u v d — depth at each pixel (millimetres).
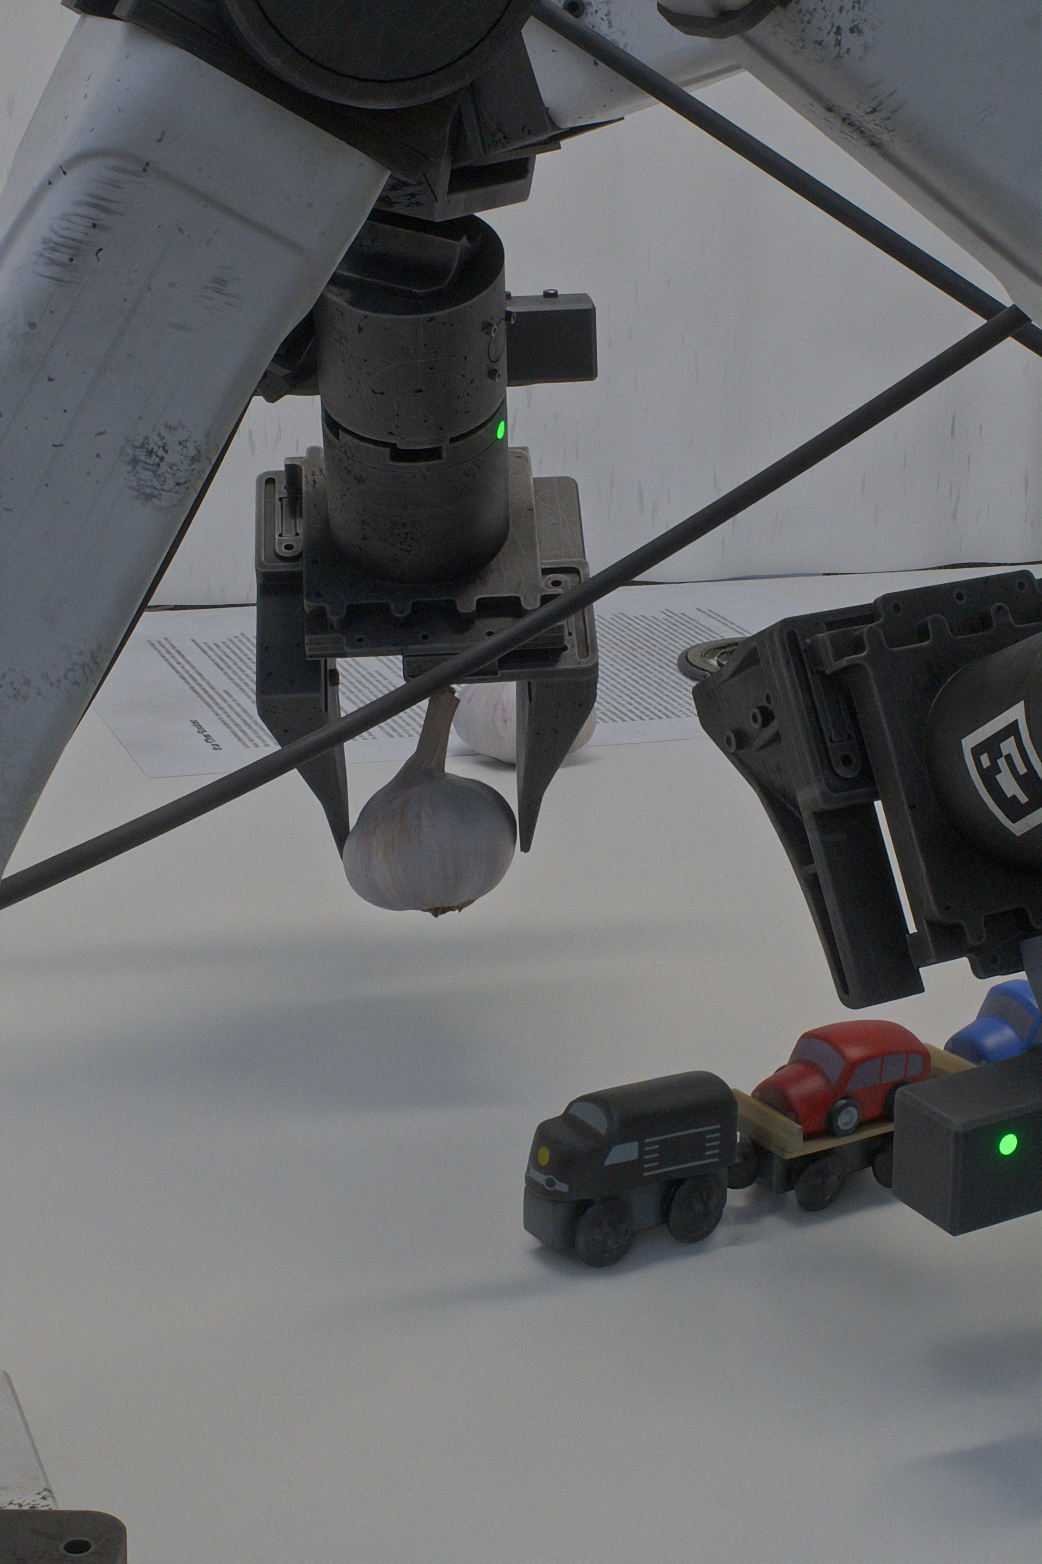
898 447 1689
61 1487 692
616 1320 782
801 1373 756
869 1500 696
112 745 1311
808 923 1099
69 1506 684
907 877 724
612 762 1304
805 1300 797
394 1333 772
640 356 1631
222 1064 950
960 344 725
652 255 1613
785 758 775
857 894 736
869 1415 736
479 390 854
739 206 1619
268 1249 819
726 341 1637
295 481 945
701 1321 783
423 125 536
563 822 1215
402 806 933
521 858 1167
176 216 531
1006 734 693
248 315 542
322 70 515
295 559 935
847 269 1650
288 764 733
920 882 720
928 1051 859
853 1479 705
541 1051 968
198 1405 732
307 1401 736
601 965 1049
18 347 533
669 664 1479
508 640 774
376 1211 845
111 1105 915
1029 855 714
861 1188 869
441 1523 681
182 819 700
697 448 1648
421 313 825
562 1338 772
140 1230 829
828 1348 770
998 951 728
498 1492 695
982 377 1707
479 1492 695
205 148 525
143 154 523
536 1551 670
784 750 774
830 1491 699
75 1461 704
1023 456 1723
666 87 775
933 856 720
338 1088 933
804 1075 849
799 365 1660
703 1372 755
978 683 712
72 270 531
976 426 1715
